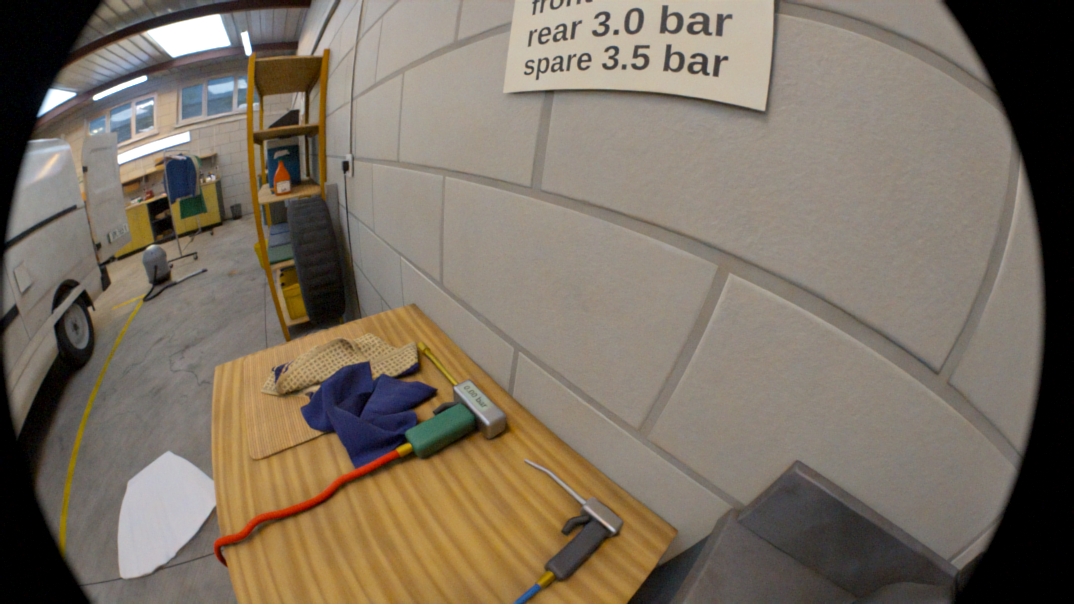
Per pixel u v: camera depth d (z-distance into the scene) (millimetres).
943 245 66
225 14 1303
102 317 1148
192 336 1426
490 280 460
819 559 141
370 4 570
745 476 228
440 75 414
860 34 60
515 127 335
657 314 273
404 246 689
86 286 773
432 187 520
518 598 221
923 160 64
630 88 215
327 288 1136
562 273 350
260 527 220
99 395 637
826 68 96
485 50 326
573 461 398
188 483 649
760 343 203
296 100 3064
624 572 257
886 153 87
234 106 3295
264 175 1835
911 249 90
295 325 1792
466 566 255
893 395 112
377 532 269
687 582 185
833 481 154
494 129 362
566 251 336
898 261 101
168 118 2295
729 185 190
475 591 231
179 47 1321
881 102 74
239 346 1486
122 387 805
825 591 117
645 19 175
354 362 473
